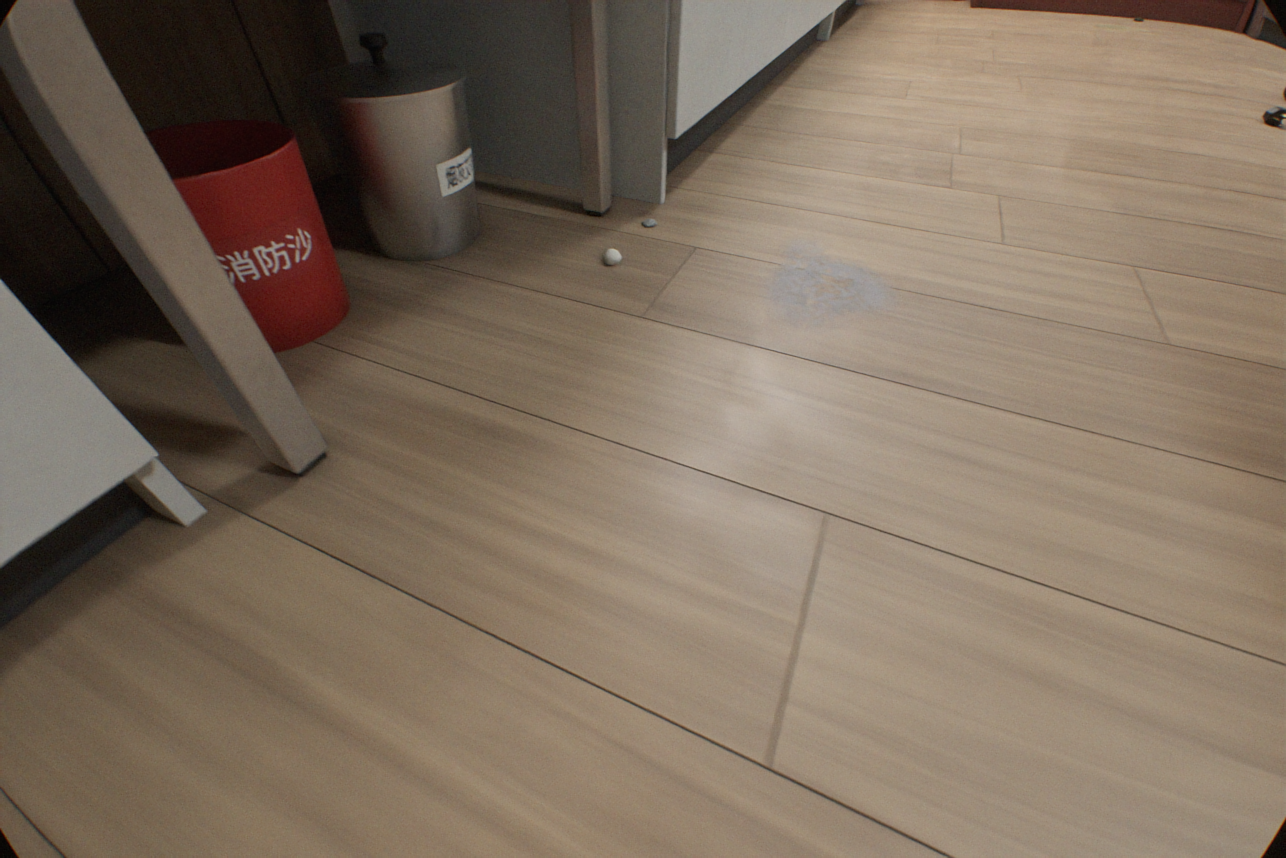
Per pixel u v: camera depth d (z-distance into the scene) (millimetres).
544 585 354
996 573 361
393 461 431
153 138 498
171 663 317
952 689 307
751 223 749
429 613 340
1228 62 1556
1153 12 2061
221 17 671
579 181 828
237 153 537
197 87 669
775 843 257
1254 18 1919
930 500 404
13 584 331
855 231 732
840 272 647
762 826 262
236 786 273
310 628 332
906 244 705
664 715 297
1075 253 688
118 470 321
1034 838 259
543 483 416
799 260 668
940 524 389
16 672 312
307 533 382
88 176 258
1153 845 256
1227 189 844
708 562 367
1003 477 421
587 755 283
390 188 599
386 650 323
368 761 281
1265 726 292
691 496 407
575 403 481
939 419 468
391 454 437
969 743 288
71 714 296
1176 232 732
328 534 382
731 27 805
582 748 286
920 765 280
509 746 286
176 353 533
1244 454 439
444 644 326
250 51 711
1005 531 385
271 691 306
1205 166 917
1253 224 753
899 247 699
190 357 529
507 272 650
